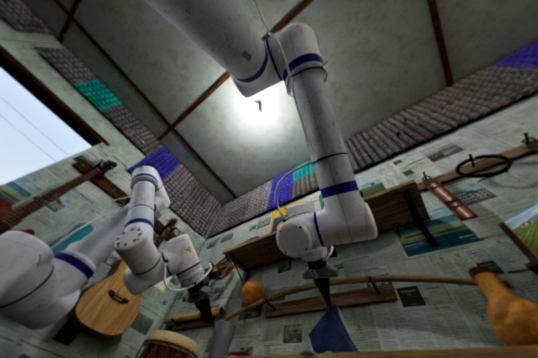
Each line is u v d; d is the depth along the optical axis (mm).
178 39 1711
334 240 494
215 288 1499
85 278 769
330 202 504
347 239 485
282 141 2088
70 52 1899
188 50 1747
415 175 1163
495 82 1325
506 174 867
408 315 708
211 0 323
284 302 1031
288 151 2142
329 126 516
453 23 1389
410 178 1169
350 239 484
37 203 1192
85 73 1917
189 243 793
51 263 712
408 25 1431
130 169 1878
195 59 1778
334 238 490
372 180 1355
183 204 2222
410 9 1384
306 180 1843
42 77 1629
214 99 1953
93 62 1937
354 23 1472
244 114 1990
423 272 779
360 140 1800
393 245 931
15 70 1537
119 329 1239
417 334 658
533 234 570
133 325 1420
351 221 472
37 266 629
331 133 512
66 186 1345
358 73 1643
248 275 1376
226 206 2609
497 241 715
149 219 757
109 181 1687
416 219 930
